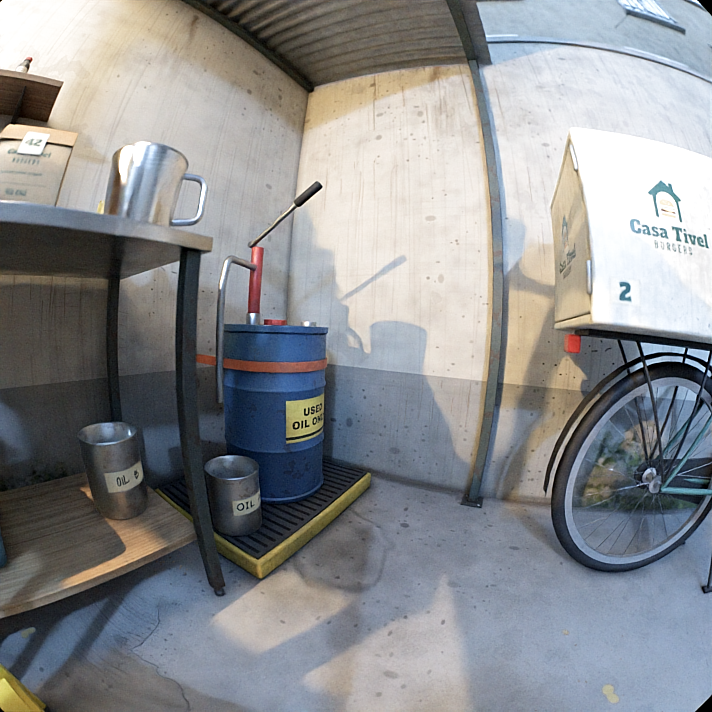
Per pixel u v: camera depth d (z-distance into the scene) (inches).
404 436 51.47
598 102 28.17
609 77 24.87
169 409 39.52
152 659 12.05
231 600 22.01
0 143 6.11
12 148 7.02
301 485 38.80
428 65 42.23
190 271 19.44
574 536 23.59
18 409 19.32
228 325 36.45
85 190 23.61
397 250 50.13
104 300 29.34
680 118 18.56
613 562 20.50
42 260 15.28
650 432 30.68
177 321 19.84
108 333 28.52
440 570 28.33
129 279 32.15
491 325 43.66
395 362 51.59
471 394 45.72
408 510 42.03
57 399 24.20
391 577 27.65
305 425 38.47
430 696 12.09
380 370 52.98
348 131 52.78
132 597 18.11
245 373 35.77
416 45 36.89
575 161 15.59
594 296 16.31
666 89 17.82
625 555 20.15
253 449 36.35
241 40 35.35
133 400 34.15
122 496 20.18
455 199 44.54
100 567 13.50
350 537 35.25
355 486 44.62
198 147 36.84
